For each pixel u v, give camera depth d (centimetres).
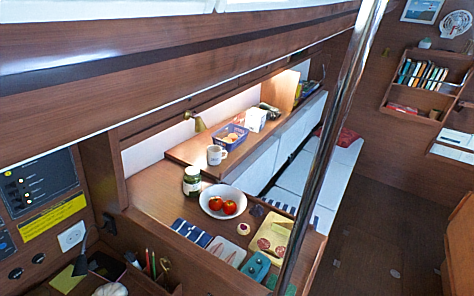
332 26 91.0
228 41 41.4
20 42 19.7
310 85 255.8
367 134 288.2
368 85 268.5
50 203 82.9
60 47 22.0
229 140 159.5
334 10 86.4
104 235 103.1
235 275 72.0
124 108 29.7
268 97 224.0
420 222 253.3
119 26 25.9
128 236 92.4
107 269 95.3
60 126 24.4
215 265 73.9
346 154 256.5
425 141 263.4
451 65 230.9
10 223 75.0
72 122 25.2
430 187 278.3
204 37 36.6
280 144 191.5
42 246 85.9
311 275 95.1
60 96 23.0
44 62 21.3
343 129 275.8
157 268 90.7
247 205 125.2
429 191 280.3
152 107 34.7
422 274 205.2
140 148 136.1
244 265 91.2
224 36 40.5
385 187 294.5
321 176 44.4
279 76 211.5
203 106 122.2
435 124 238.8
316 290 184.3
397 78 253.8
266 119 199.6
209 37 37.5
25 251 81.8
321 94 275.0
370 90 269.4
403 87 254.3
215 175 136.6
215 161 141.9
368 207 263.1
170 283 90.1
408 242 230.5
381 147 286.3
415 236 237.4
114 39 25.7
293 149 235.4
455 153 252.9
